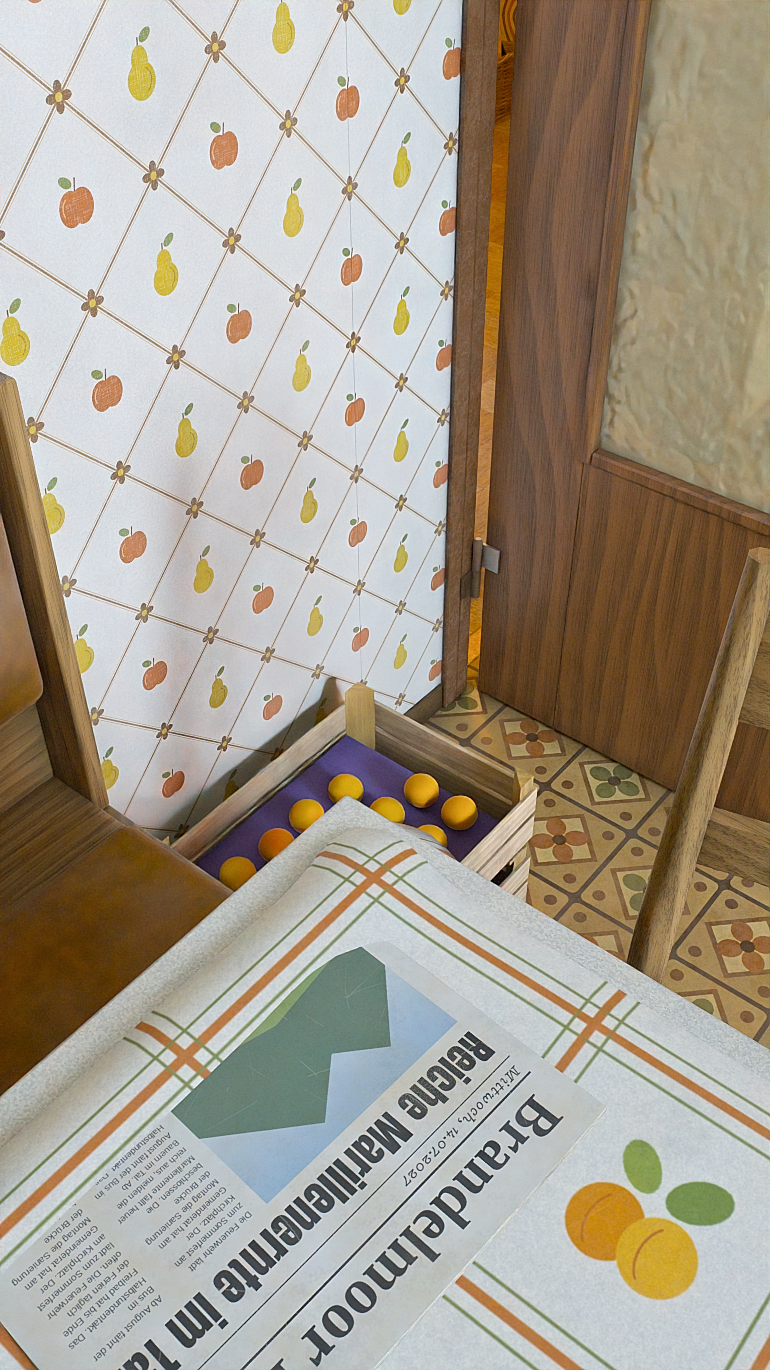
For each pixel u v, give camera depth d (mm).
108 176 1071
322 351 1401
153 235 1138
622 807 1857
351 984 733
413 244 1448
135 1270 610
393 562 1717
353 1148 657
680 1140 662
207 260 1204
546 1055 700
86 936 1122
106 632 1319
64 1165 648
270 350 1332
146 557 1318
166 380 1231
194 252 1187
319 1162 651
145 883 1167
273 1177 645
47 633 1145
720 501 1542
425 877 794
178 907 1146
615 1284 609
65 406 1144
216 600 1444
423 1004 723
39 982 1085
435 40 1325
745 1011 1595
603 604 1760
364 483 1579
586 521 1699
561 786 1889
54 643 1147
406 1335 590
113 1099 676
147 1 1024
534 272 1537
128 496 1258
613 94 1347
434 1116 671
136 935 1123
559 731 1965
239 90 1143
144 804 1503
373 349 1474
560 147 1423
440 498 1742
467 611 1931
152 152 1096
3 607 1105
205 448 1318
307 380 1403
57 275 1074
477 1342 589
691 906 1720
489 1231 624
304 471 1471
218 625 1467
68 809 1279
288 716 1673
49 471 1162
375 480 1596
